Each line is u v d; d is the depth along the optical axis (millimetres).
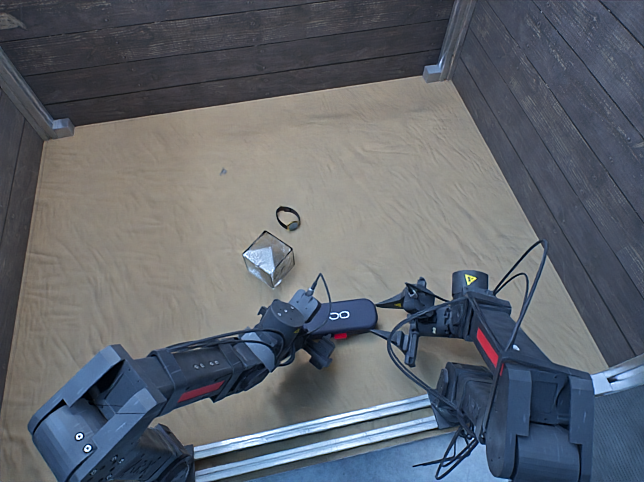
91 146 1156
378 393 828
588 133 794
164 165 1122
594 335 876
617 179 748
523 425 428
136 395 415
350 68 1221
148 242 1003
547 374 443
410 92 1261
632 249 743
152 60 1074
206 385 533
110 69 1071
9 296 901
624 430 1606
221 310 916
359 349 872
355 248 993
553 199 925
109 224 1028
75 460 395
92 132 1183
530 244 997
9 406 818
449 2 1109
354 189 1080
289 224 995
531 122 951
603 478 1526
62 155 1140
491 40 1045
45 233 1016
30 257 983
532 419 454
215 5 990
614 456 1562
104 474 421
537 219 994
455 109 1224
